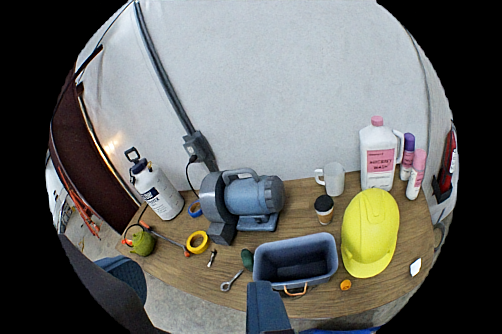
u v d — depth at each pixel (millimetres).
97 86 813
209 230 648
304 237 438
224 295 490
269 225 646
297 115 685
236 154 889
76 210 7189
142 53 627
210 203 624
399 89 455
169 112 827
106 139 1159
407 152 467
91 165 1060
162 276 621
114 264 56
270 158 851
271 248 461
